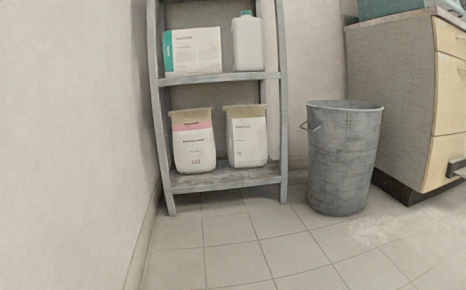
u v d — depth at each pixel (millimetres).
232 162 1096
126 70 757
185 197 1156
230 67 1202
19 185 216
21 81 225
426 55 662
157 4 1049
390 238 696
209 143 1052
